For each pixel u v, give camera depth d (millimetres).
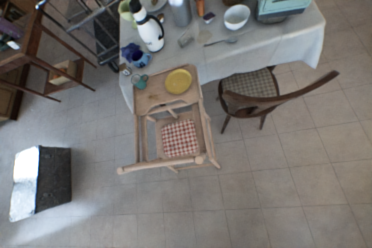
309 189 1030
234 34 685
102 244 1366
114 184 1496
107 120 1753
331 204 976
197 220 1186
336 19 1282
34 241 1601
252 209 1097
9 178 1996
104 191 1509
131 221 1343
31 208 1289
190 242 1159
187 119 830
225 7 743
